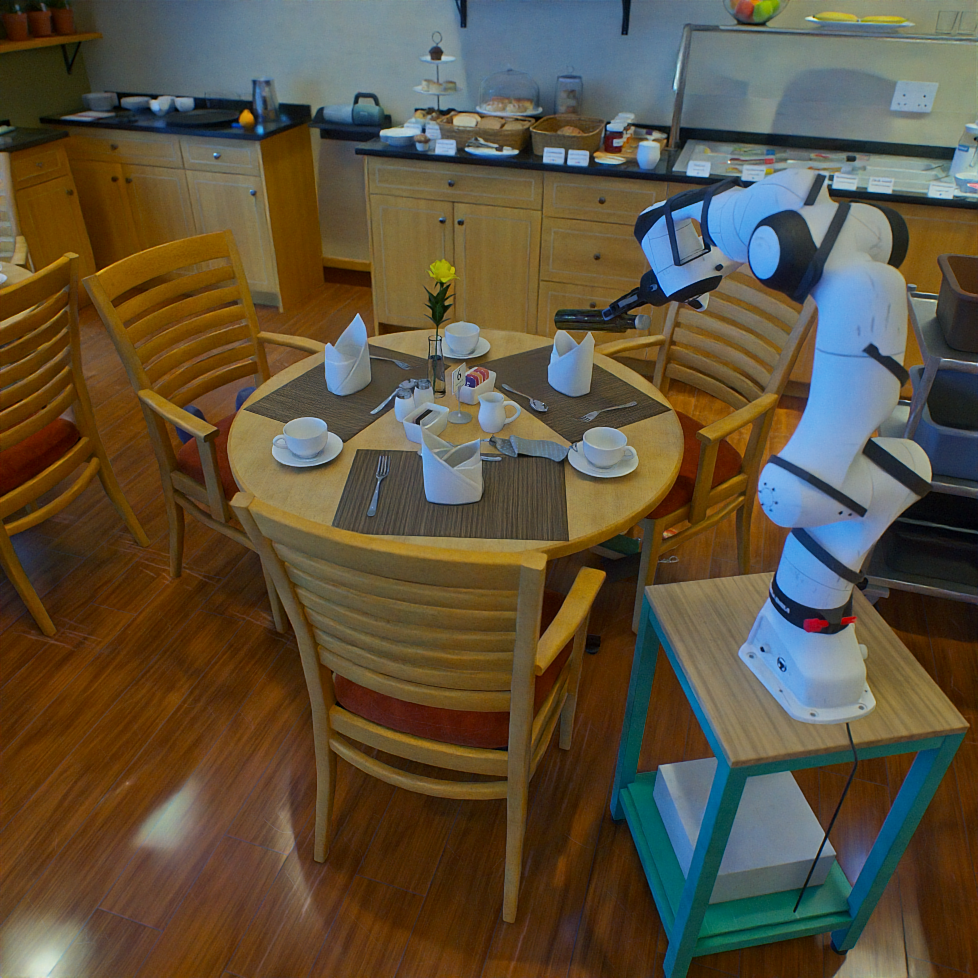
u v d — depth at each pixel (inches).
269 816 72.26
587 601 58.11
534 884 67.39
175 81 167.93
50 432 90.58
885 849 55.16
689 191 54.51
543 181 130.58
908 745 48.03
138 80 170.25
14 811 72.25
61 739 78.78
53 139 149.38
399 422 73.89
